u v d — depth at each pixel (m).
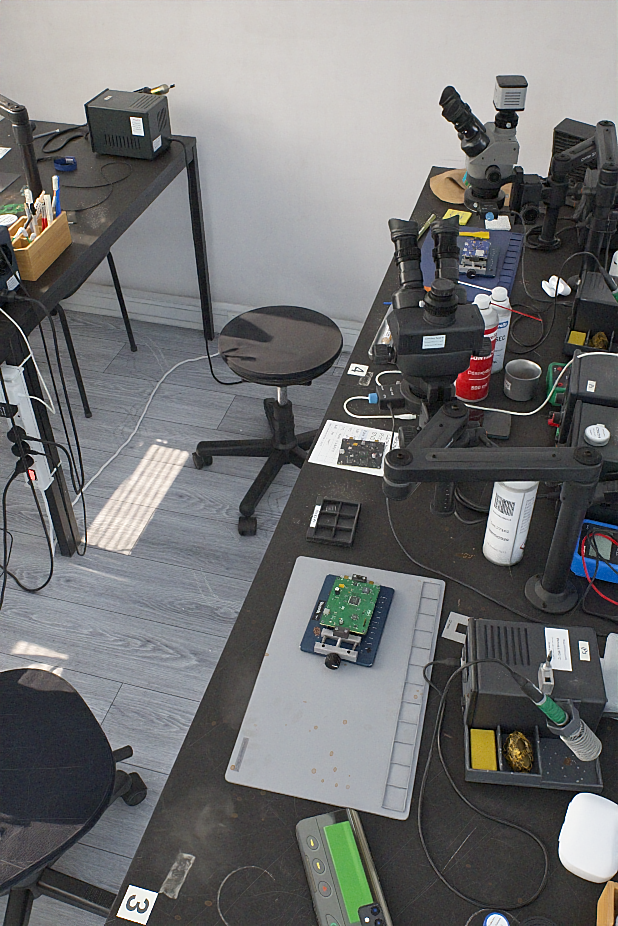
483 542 1.451
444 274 1.393
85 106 2.553
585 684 1.124
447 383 1.394
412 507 1.514
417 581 1.386
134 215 2.442
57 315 3.361
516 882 1.042
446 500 1.409
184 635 2.229
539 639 1.177
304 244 2.972
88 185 2.494
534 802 1.115
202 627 2.247
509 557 1.399
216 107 2.745
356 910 1.008
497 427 1.660
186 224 3.049
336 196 2.828
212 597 2.320
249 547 2.453
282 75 2.624
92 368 3.099
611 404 1.485
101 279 3.306
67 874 1.785
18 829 1.374
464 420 1.293
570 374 1.565
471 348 1.374
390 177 2.737
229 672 1.266
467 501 1.506
